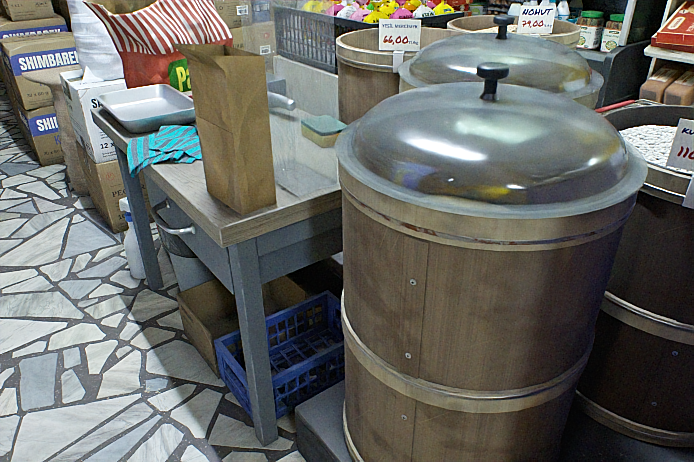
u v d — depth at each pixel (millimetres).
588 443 890
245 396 1065
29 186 2093
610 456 867
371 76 1208
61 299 1452
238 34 2609
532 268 544
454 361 616
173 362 1239
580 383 935
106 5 1284
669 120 957
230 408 1120
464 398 636
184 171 917
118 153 1278
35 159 2338
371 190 573
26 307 1422
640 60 2570
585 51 2533
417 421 689
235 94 692
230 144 727
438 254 554
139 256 1495
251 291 852
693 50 2246
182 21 1337
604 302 839
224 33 1452
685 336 772
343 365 1209
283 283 1344
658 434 871
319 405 966
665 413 852
